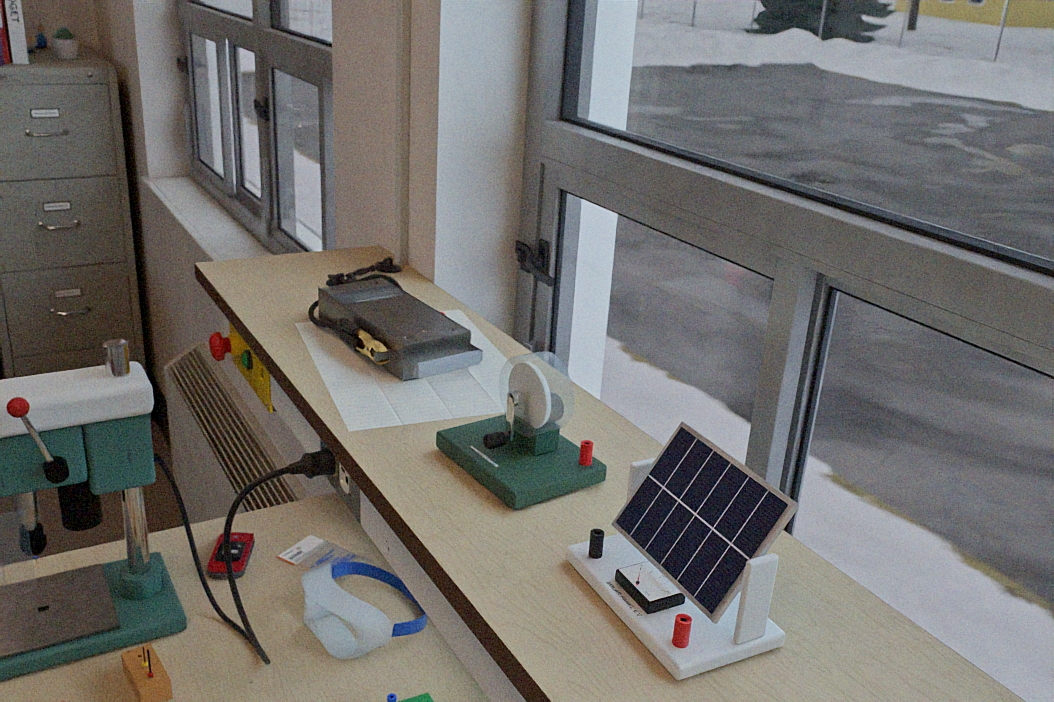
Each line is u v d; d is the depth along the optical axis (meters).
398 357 1.034
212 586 1.376
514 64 1.292
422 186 1.339
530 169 1.336
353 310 1.106
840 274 0.887
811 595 0.727
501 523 0.795
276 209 2.482
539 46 1.271
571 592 0.714
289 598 1.360
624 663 0.646
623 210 1.173
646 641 0.655
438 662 1.256
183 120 3.207
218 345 1.308
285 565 1.431
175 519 3.141
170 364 2.769
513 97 1.309
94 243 3.385
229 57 2.768
